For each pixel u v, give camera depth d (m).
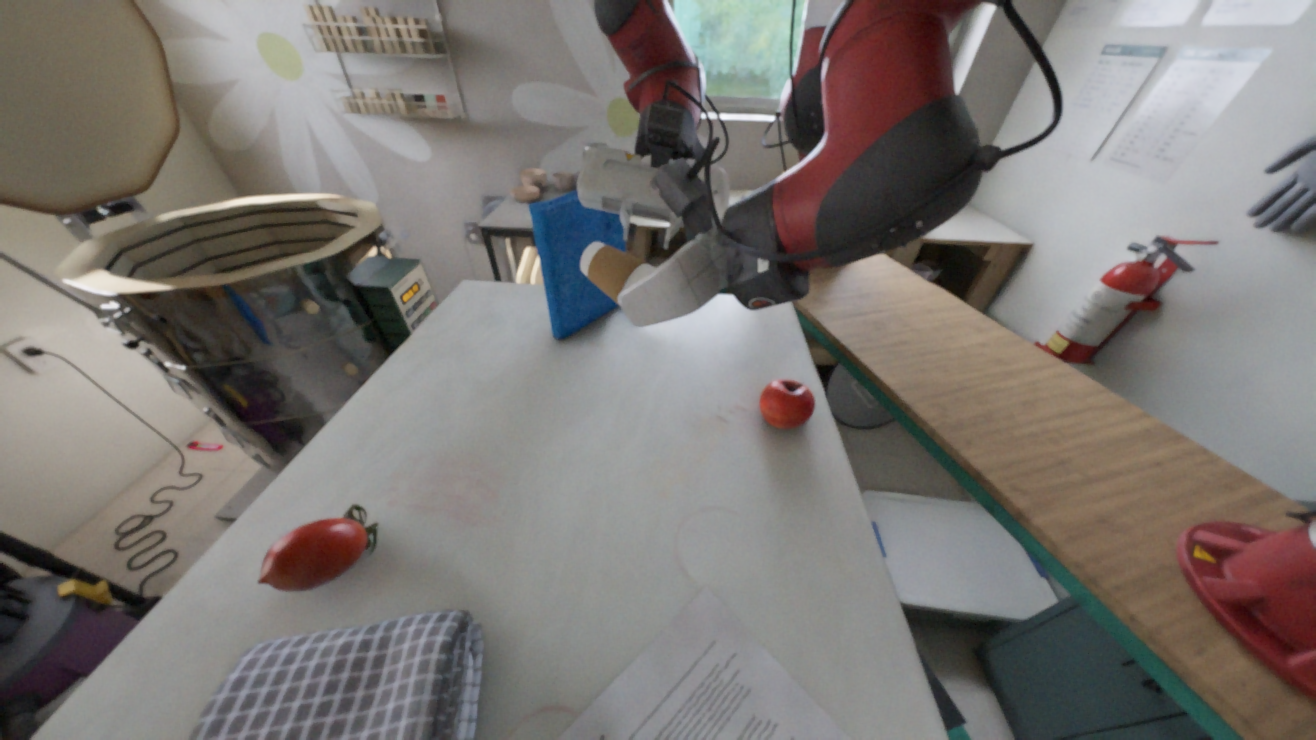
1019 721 1.094
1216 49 0.987
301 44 1.577
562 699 0.304
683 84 0.539
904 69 0.261
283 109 1.729
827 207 0.287
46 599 0.954
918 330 0.757
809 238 0.309
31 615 0.923
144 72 1.161
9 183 0.961
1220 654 0.363
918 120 0.250
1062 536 0.446
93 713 0.290
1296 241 0.844
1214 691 0.343
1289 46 0.869
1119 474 0.514
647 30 0.495
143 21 1.136
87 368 1.503
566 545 0.394
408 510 0.418
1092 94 1.277
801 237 0.312
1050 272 1.391
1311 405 0.813
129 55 1.122
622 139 1.738
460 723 0.270
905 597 1.244
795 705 0.304
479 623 0.319
